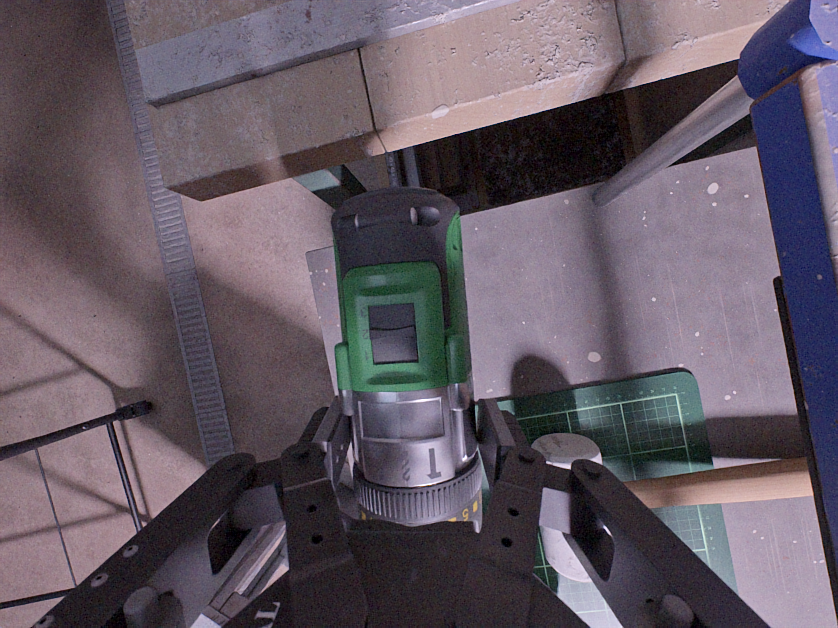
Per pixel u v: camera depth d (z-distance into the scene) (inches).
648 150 9.04
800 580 12.59
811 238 4.94
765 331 12.40
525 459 4.26
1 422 51.83
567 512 4.09
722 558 12.76
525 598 2.40
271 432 46.69
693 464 12.75
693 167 12.46
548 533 11.71
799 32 4.65
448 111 9.65
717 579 2.87
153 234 47.60
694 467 12.75
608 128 32.53
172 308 47.53
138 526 43.74
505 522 3.13
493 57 9.38
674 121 28.47
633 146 32.63
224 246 46.42
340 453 5.23
